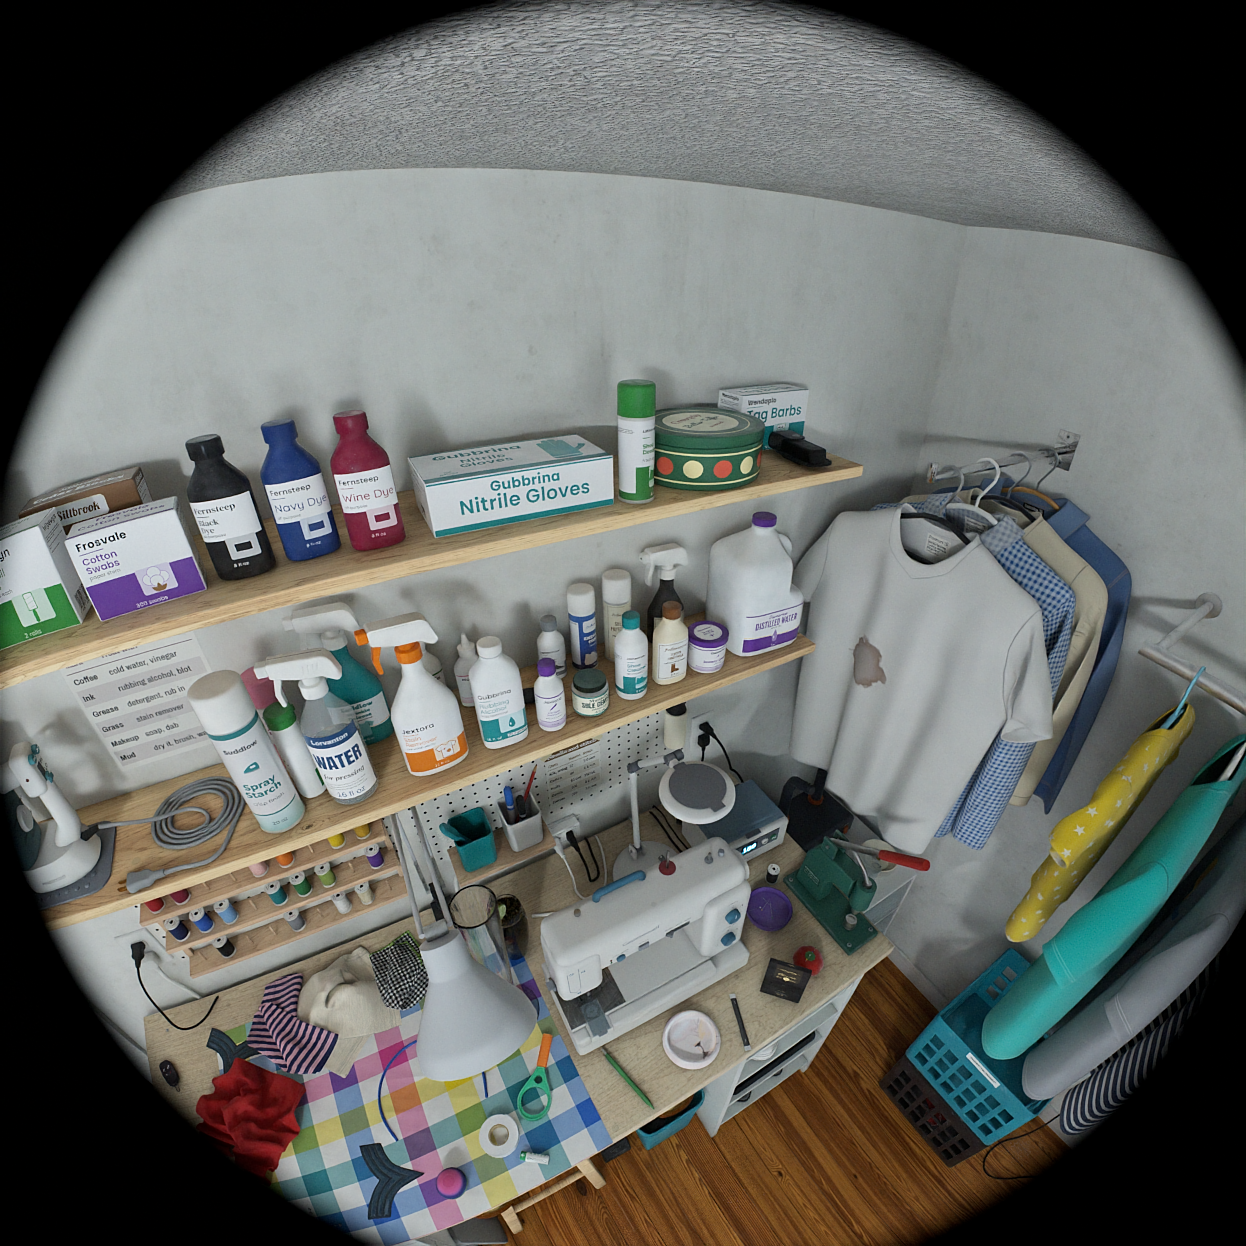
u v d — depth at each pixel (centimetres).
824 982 112.5
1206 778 95.3
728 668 107.8
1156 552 97.2
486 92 34.3
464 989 59.7
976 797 109.9
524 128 45.7
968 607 91.5
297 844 75.0
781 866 135.7
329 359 67.6
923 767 108.2
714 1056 99.8
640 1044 102.8
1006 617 86.1
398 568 61.9
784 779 184.5
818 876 123.1
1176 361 83.9
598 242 76.6
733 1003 108.7
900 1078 152.2
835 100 34.9
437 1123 89.9
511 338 77.7
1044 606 90.4
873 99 33.4
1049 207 65.7
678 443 77.5
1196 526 89.6
